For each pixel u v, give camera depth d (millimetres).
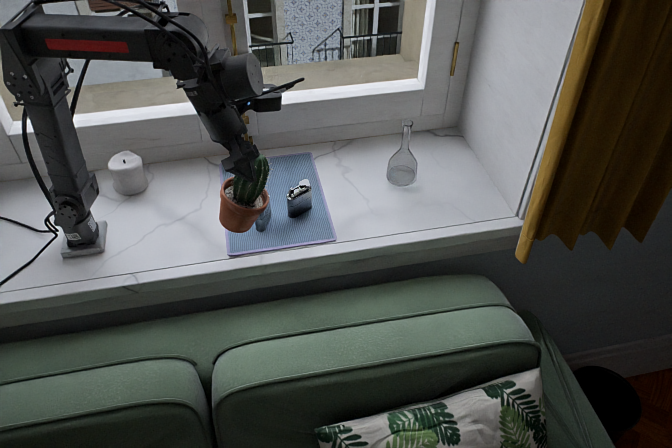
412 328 1002
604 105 890
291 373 923
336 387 925
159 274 1044
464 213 1169
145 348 1017
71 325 1115
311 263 1088
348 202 1193
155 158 1283
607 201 1068
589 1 731
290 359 946
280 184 1231
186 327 1052
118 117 1207
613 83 860
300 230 1126
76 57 785
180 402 894
